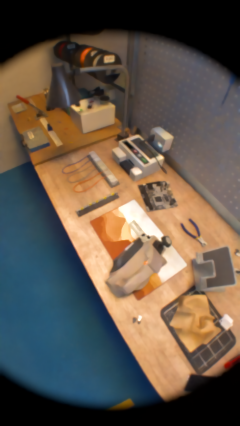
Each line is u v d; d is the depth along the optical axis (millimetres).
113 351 1263
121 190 935
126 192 929
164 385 504
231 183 682
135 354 562
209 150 705
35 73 1529
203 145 720
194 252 759
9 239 1737
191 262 736
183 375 519
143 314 632
